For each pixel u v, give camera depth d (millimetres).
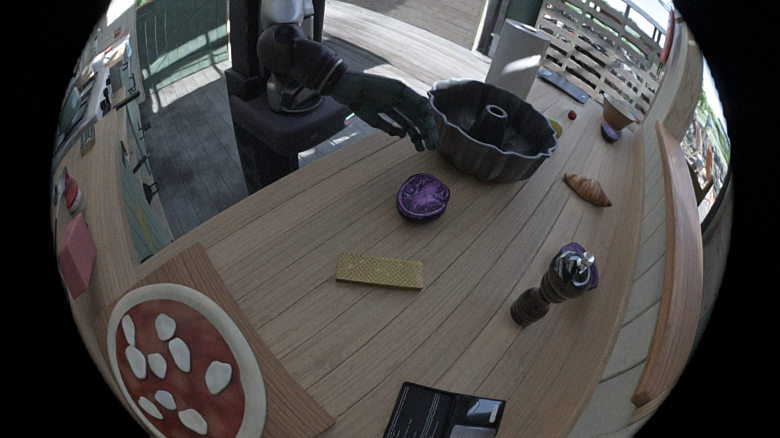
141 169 1270
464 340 337
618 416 138
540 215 502
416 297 369
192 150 1681
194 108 1985
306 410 241
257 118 629
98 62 646
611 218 536
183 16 1816
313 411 242
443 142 496
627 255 422
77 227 218
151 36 1655
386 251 408
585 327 359
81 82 616
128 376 173
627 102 2458
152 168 1517
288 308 331
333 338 317
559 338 346
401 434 246
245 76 633
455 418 257
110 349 178
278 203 431
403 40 3472
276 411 232
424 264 404
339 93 402
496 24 3644
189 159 1626
